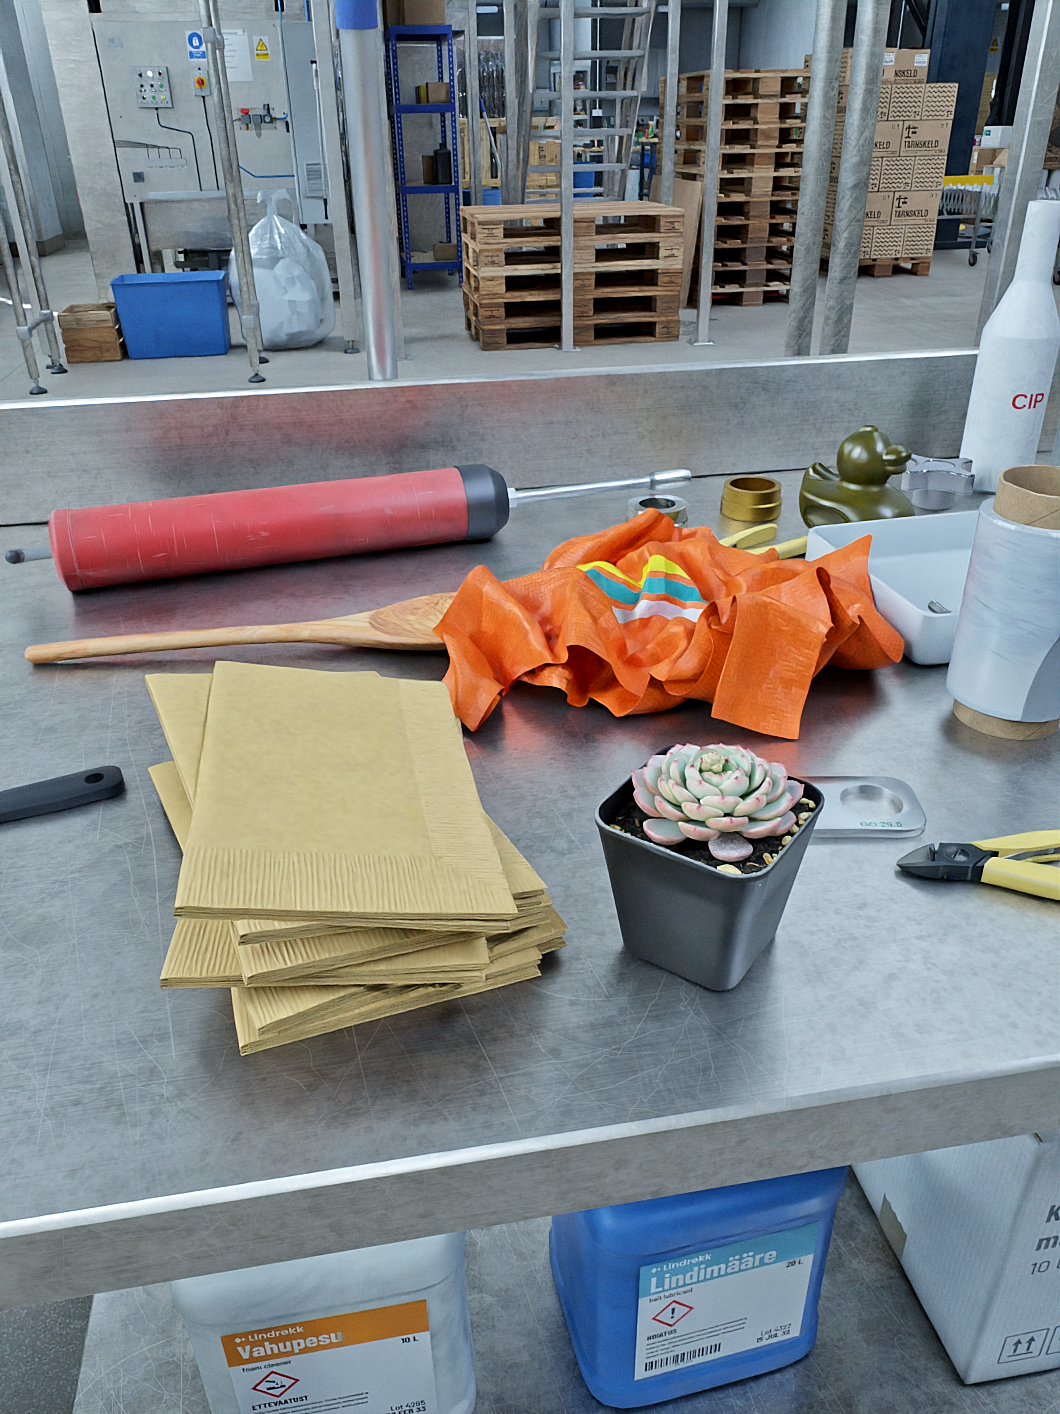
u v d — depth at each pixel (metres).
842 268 1.766
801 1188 0.851
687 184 7.350
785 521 0.862
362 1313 0.818
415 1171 0.339
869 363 0.947
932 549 0.777
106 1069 0.374
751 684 0.555
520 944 0.409
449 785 0.451
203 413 0.869
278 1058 0.377
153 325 6.110
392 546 0.804
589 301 6.185
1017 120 2.382
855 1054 0.374
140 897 0.457
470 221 6.175
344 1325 0.821
